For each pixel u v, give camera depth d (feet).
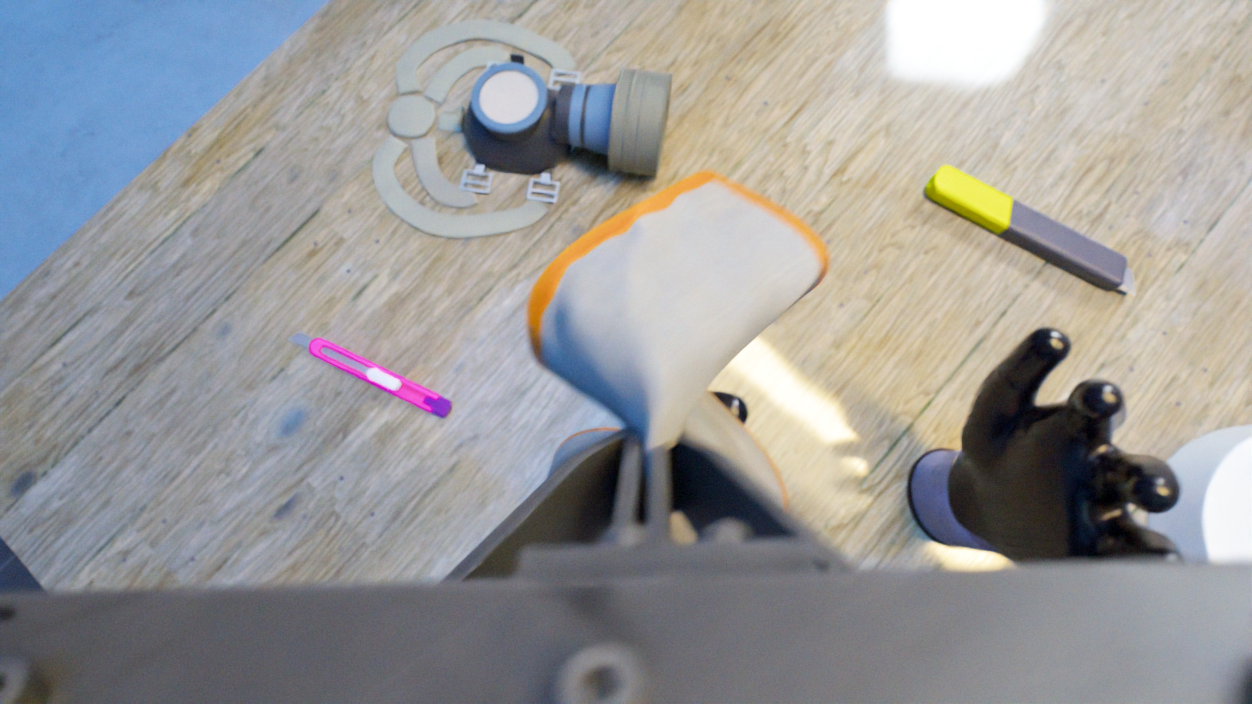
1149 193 1.836
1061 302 1.785
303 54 2.025
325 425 1.794
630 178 1.904
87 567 1.743
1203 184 1.836
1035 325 1.776
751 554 0.169
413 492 1.750
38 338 1.875
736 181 1.889
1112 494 1.108
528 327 0.388
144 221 1.934
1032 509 1.257
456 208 1.905
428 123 1.943
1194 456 1.616
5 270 4.636
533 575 0.170
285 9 4.971
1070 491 1.167
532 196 1.893
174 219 1.932
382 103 1.981
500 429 1.774
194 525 1.754
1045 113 1.895
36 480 1.794
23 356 1.866
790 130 1.914
